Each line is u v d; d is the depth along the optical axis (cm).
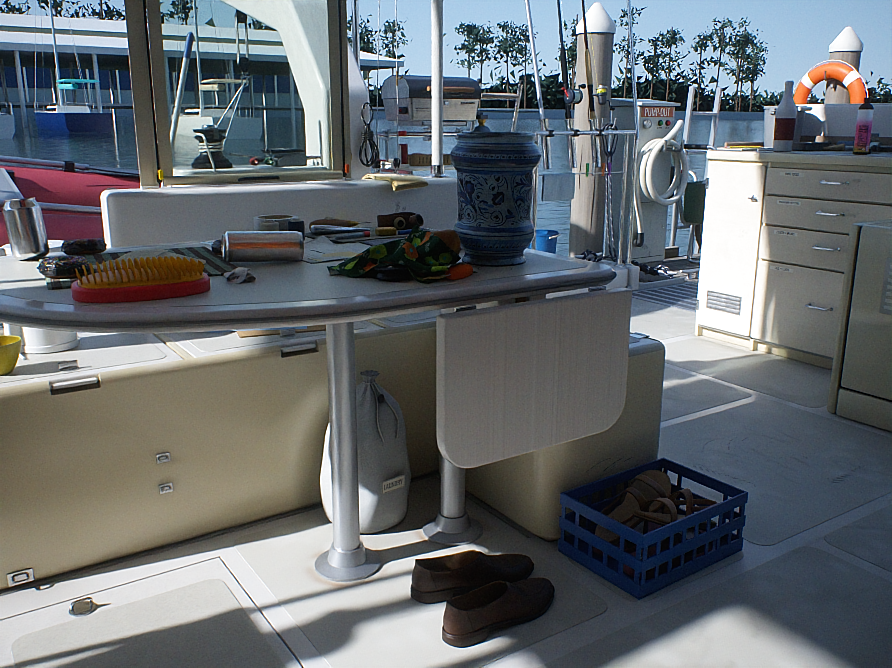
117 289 120.0
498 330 132.4
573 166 445.9
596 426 150.1
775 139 338.0
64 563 180.4
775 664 152.1
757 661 153.0
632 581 173.3
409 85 367.5
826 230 323.3
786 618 166.2
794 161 328.6
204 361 188.9
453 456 132.7
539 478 193.0
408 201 260.2
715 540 195.9
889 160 297.1
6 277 139.6
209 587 176.9
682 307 442.2
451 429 131.3
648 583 173.1
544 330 137.9
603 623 164.7
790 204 333.0
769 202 341.0
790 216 333.8
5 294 126.0
